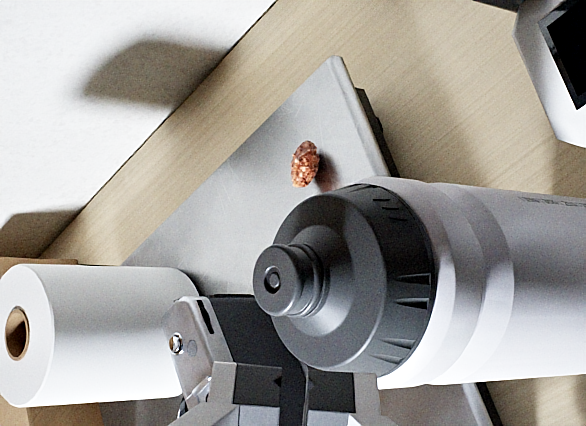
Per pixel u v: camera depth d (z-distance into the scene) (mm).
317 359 356
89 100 712
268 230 600
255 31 684
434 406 500
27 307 592
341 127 560
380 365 350
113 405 710
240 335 555
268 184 602
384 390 525
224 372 221
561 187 502
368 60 605
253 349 553
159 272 644
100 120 738
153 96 731
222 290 628
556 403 497
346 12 621
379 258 338
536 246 379
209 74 719
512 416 515
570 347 399
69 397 595
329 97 568
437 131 562
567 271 387
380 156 543
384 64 595
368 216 344
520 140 521
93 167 791
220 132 706
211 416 206
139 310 608
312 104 578
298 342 363
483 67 541
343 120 559
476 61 545
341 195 355
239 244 619
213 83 715
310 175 565
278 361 558
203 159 718
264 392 216
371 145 546
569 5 380
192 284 646
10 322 608
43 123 720
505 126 529
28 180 780
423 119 570
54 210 831
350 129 555
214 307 557
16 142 731
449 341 351
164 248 676
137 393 624
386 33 595
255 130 614
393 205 351
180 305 554
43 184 791
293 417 540
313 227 358
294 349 366
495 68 536
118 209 796
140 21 653
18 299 601
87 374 588
